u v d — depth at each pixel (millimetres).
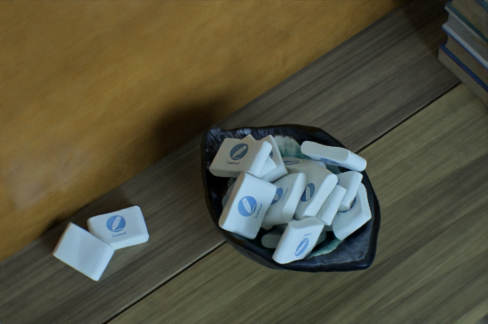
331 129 1125
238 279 1053
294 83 1151
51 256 1068
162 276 1056
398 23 1182
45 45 922
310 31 1127
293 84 1150
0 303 1046
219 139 1042
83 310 1042
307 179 1009
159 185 1100
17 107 948
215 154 1040
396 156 1110
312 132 1053
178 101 1073
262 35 1085
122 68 996
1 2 864
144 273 1058
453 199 1087
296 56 1140
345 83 1150
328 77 1153
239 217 992
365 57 1164
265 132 1058
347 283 1049
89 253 1051
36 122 974
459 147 1113
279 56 1123
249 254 991
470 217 1077
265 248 1034
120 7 946
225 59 1075
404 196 1089
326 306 1039
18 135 970
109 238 1064
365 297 1042
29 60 921
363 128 1125
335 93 1144
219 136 1042
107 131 1038
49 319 1038
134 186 1100
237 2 1032
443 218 1078
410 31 1177
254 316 1036
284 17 1088
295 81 1152
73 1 909
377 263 1058
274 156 1025
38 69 934
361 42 1172
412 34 1176
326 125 1127
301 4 1091
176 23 1000
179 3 986
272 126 1060
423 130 1122
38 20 899
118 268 1061
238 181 993
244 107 1139
